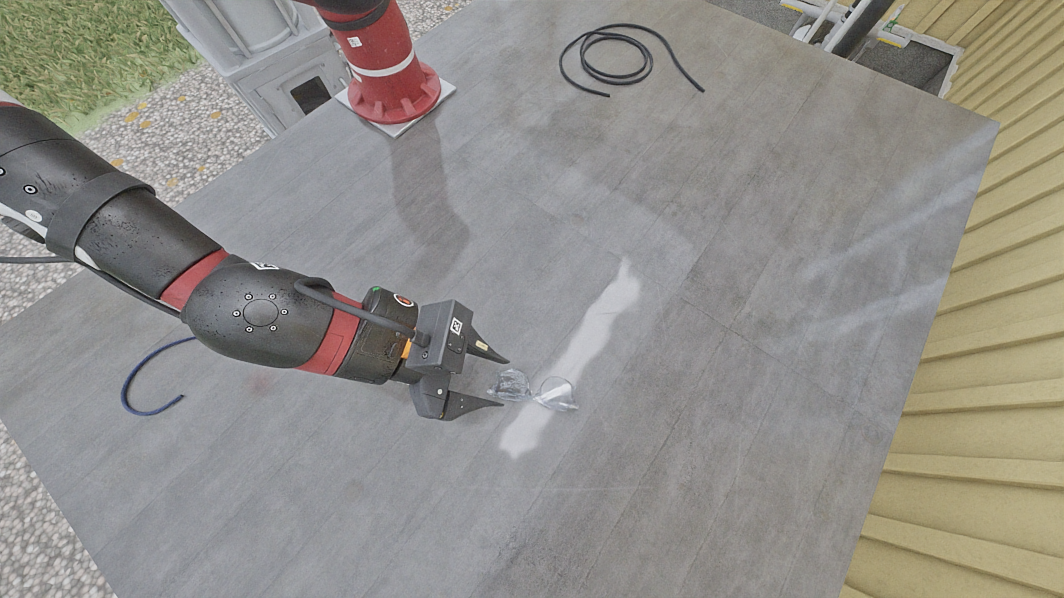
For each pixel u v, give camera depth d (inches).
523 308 22.96
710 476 19.18
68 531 43.70
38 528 43.80
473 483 18.96
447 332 12.10
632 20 35.21
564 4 36.18
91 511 18.31
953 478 25.14
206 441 19.67
